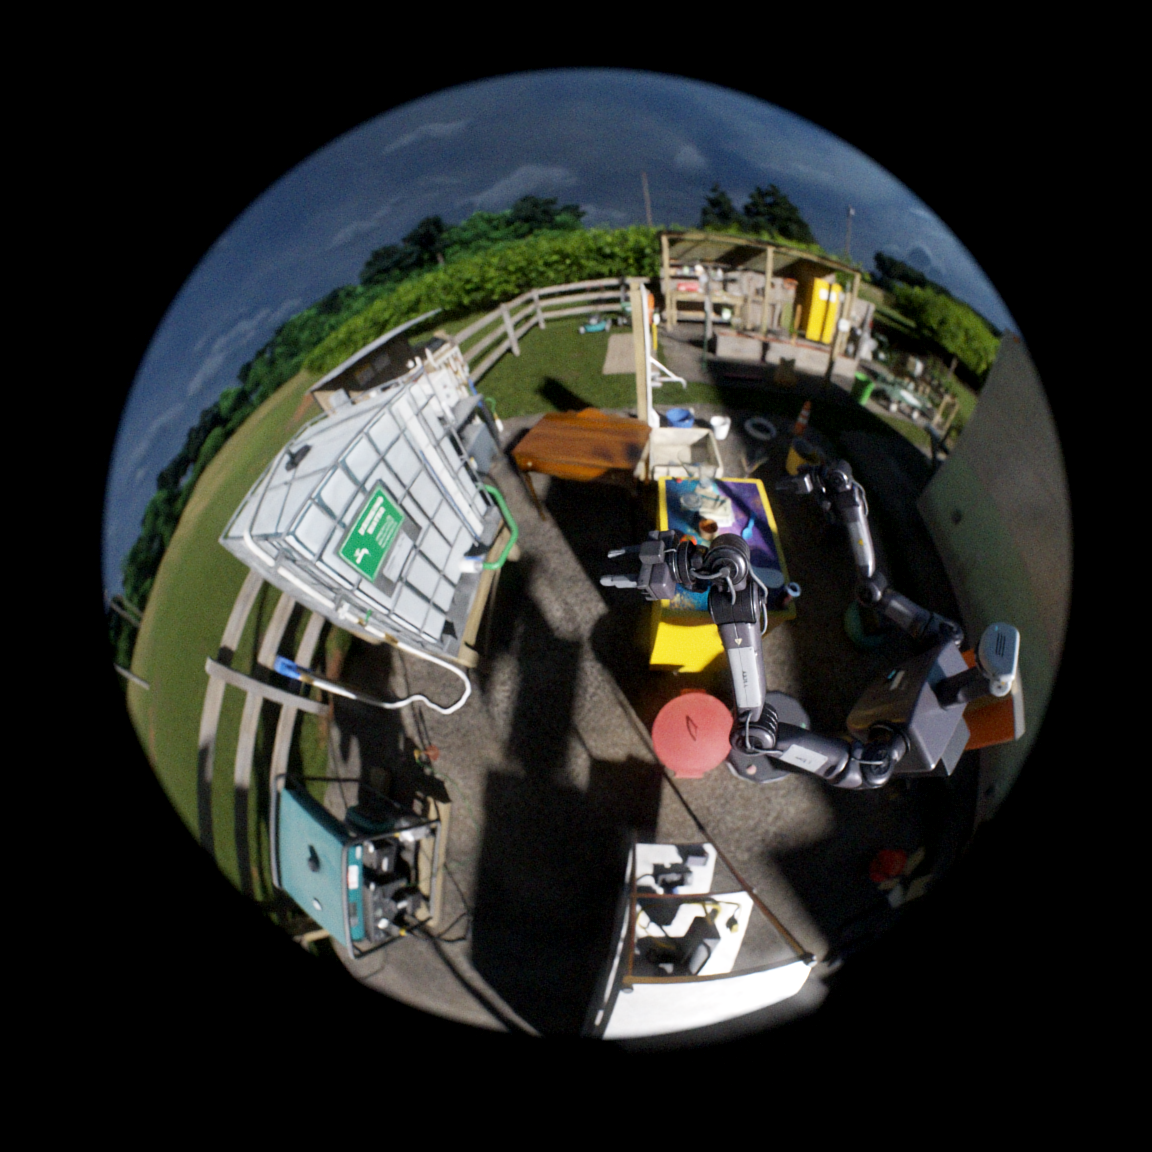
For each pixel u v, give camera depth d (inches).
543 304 240.01
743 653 16.52
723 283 183.43
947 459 54.57
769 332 194.98
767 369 150.88
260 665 48.47
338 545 30.39
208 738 22.63
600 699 65.84
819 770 14.16
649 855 35.68
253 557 31.70
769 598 33.97
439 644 55.38
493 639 78.34
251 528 20.37
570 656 72.99
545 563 90.01
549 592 84.25
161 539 1042.84
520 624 79.88
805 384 137.79
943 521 61.08
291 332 1544.09
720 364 157.14
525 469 79.69
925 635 16.62
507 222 1382.37
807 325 180.82
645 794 51.46
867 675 53.52
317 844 20.58
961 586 50.47
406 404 40.12
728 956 10.07
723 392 135.15
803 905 22.69
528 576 88.29
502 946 26.63
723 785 49.26
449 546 56.58
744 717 17.38
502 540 82.28
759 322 206.35
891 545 72.05
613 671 69.29
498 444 121.68
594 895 37.28
